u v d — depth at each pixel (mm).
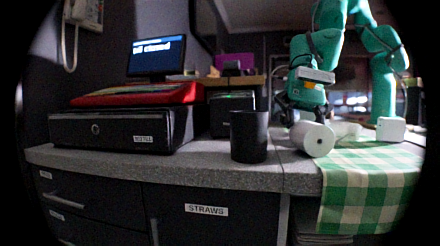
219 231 349
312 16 602
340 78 4220
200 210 350
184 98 537
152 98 456
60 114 451
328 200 284
